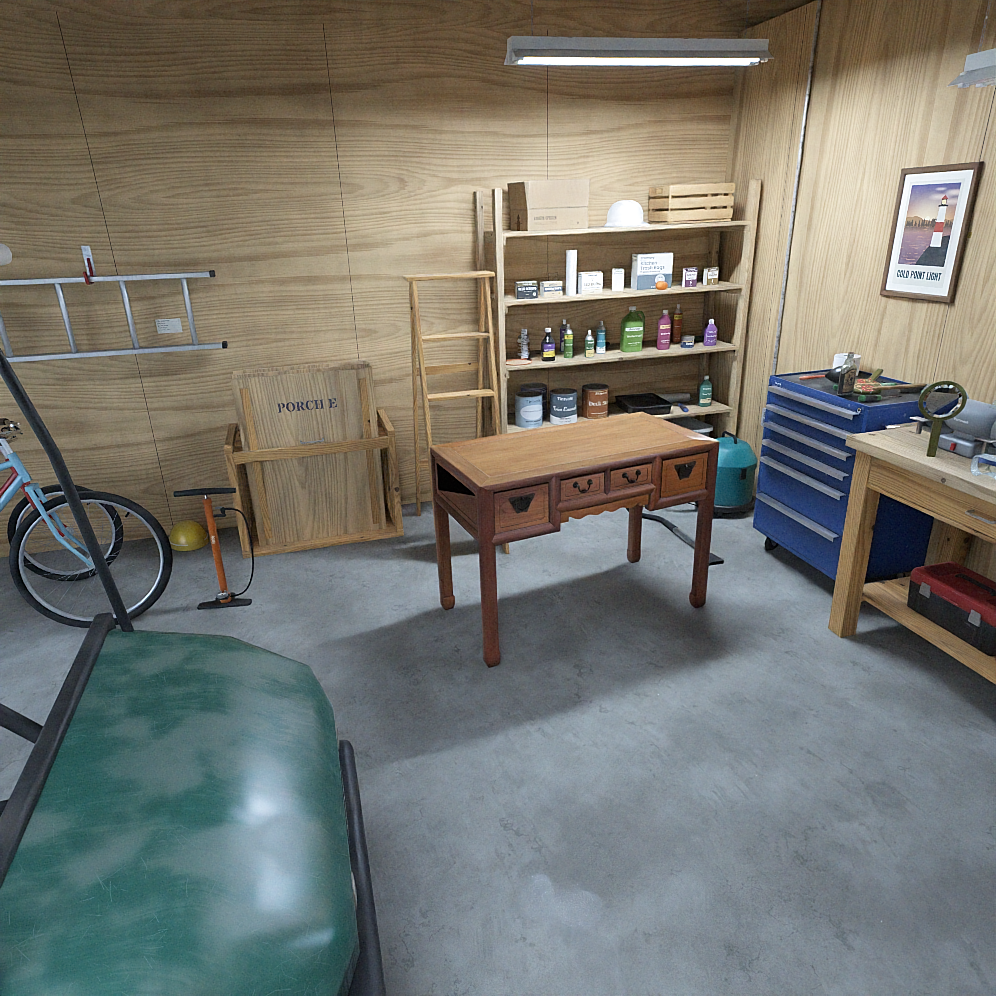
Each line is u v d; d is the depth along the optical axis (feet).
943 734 8.570
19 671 10.394
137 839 4.267
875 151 11.384
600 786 7.942
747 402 15.352
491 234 13.527
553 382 15.706
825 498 11.146
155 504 14.354
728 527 14.088
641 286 14.307
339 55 12.566
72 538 11.148
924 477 8.702
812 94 12.521
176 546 13.933
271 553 13.622
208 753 5.010
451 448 10.464
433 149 13.464
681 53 10.415
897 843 7.169
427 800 7.837
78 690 5.335
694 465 10.325
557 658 10.193
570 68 13.620
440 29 12.837
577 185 13.148
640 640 10.547
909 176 10.799
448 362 14.929
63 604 12.148
